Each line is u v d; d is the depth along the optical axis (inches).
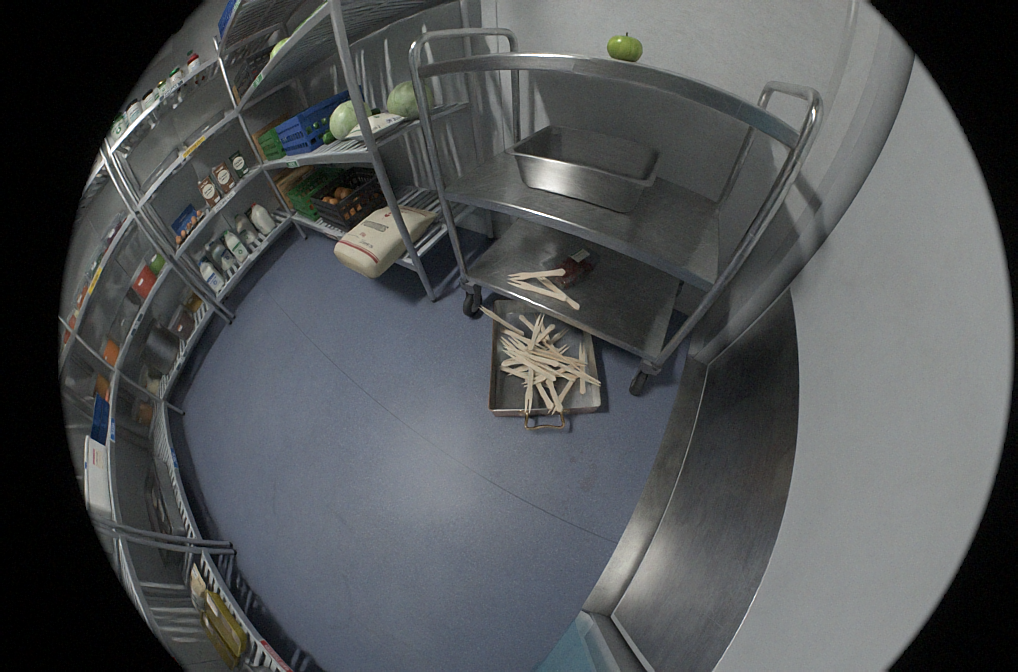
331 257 49.34
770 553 8.95
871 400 6.67
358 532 24.82
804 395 13.11
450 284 43.83
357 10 8.34
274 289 45.74
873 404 6.43
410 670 14.99
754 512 12.68
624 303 32.02
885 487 3.73
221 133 21.48
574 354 37.37
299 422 31.39
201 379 33.18
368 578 21.78
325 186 38.83
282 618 14.16
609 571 23.67
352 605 19.17
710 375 32.71
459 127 32.81
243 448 27.72
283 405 32.48
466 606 21.40
